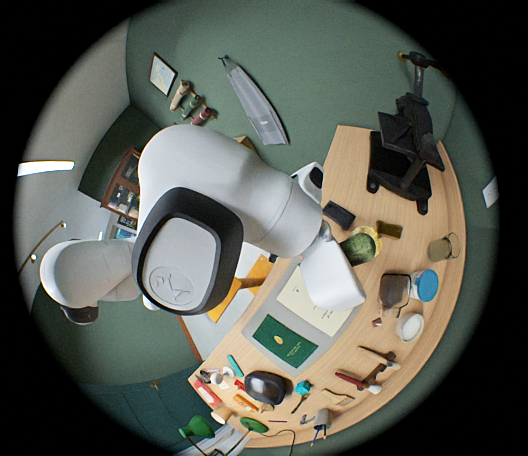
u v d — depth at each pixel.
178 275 0.059
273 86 0.478
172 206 0.056
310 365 0.215
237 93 0.592
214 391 0.253
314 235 0.103
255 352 0.319
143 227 0.057
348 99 0.328
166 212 0.054
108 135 0.814
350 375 0.124
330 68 0.214
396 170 0.244
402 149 0.157
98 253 0.076
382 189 0.307
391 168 0.258
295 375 0.210
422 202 0.179
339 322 0.219
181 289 0.060
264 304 0.393
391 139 0.179
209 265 0.064
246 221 0.088
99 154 0.829
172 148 0.060
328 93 0.366
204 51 0.238
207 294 0.064
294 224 0.094
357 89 0.241
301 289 0.314
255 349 0.326
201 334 1.393
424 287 0.097
